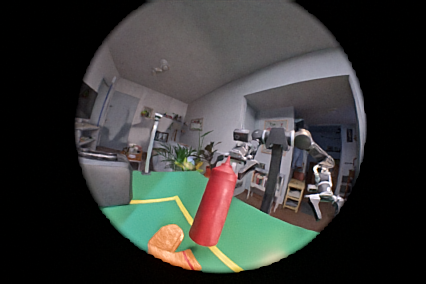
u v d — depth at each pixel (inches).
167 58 61.53
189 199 15.46
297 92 46.60
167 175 23.10
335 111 45.83
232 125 66.95
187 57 60.06
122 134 95.17
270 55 46.76
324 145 149.59
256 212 14.06
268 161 67.75
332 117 57.31
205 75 79.13
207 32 39.90
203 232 5.57
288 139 19.31
